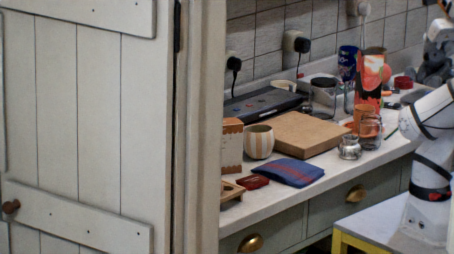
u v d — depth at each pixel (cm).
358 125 371.5
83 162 284.9
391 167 372.9
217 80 277.2
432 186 337.5
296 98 384.1
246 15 387.4
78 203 288.5
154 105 267.8
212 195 287.2
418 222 340.0
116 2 262.8
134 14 261.0
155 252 280.4
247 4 386.0
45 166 292.5
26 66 286.4
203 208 286.0
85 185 286.8
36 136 291.4
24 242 304.7
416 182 339.6
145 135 271.8
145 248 279.1
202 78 273.1
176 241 281.6
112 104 274.6
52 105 285.3
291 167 342.5
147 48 264.2
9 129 295.9
